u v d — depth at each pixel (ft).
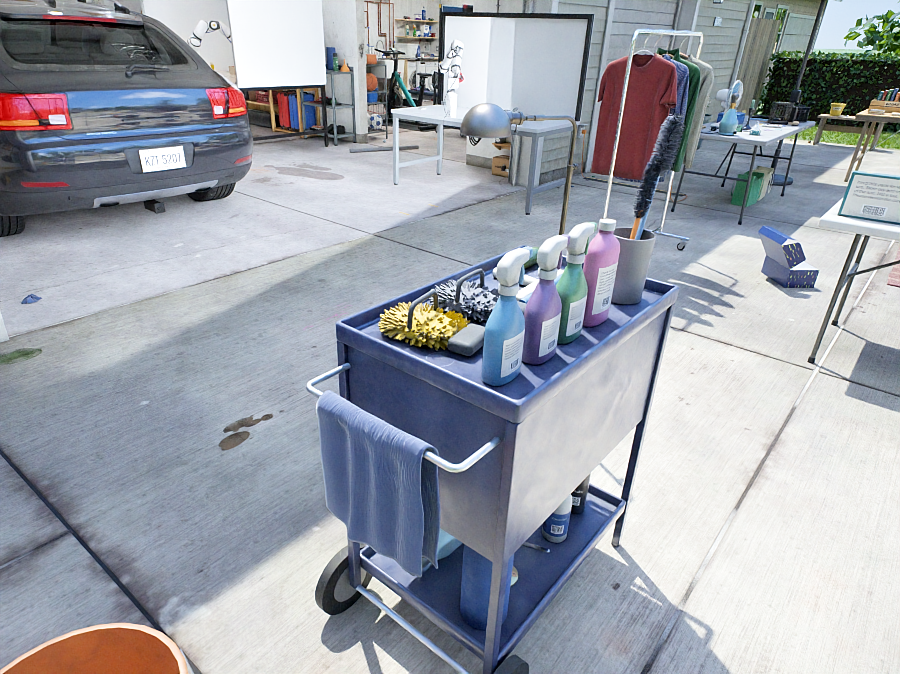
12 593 5.655
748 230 17.252
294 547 6.214
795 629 5.596
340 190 19.863
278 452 7.576
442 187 20.789
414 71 43.151
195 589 5.730
